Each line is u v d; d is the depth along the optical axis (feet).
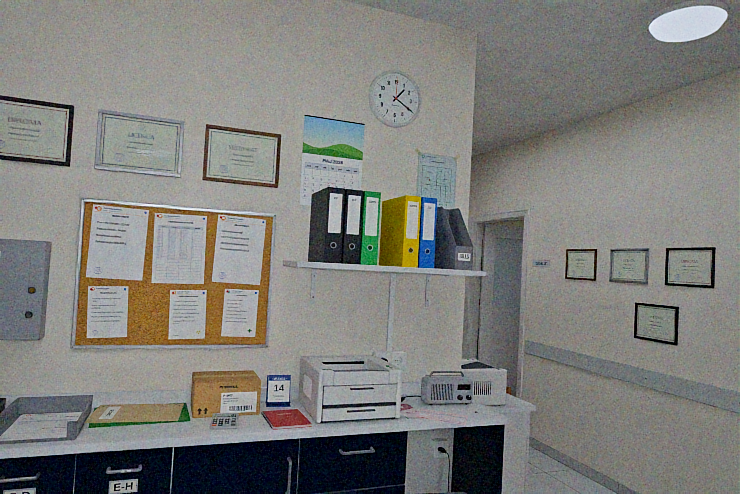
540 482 12.462
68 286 6.851
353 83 8.287
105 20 7.040
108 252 6.984
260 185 7.700
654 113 11.777
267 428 6.401
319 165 8.058
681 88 11.171
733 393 9.687
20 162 6.676
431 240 7.669
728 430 9.789
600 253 13.026
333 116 8.163
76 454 5.581
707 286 10.303
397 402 7.039
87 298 6.893
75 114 6.902
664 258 11.304
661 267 11.360
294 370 7.901
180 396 7.239
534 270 15.390
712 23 7.896
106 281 6.975
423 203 7.629
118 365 7.051
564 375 13.949
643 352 11.659
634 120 12.291
